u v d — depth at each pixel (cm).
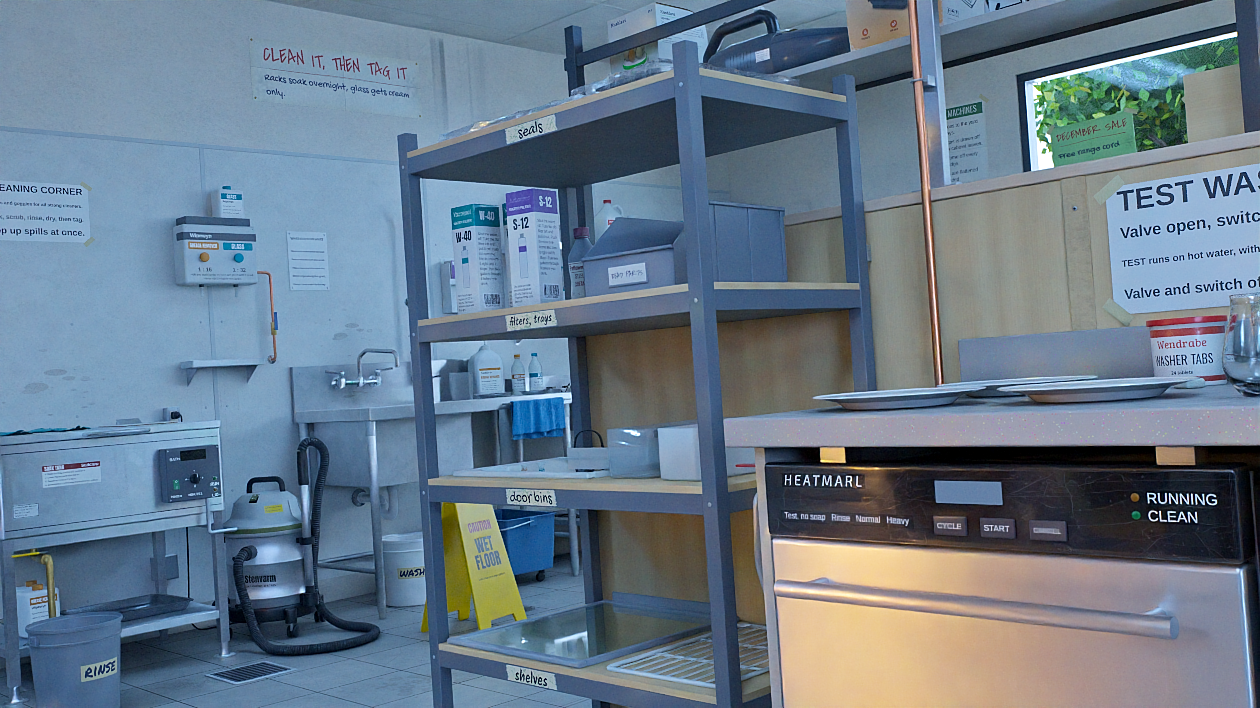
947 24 219.3
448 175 248.0
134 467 443.9
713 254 205.7
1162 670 124.0
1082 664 130.0
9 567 413.2
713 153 243.1
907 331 216.0
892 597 140.1
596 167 250.3
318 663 442.3
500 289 245.0
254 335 553.3
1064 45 629.7
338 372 573.8
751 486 193.5
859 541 151.4
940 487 141.3
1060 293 195.4
